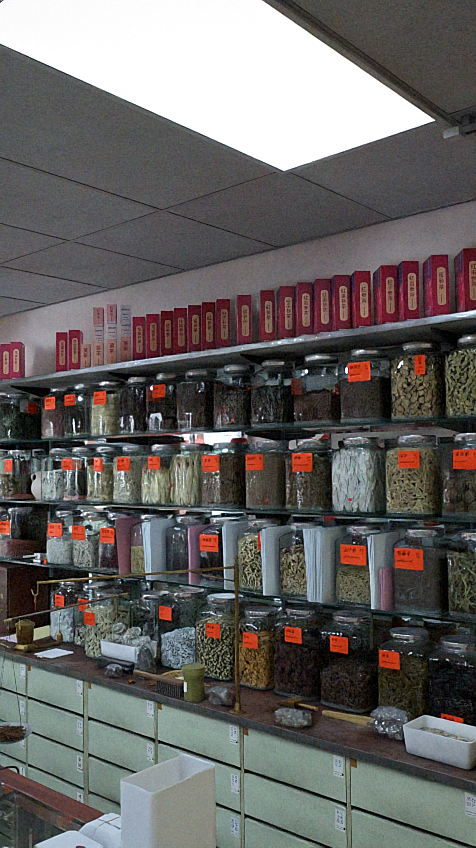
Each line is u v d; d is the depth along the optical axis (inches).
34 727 153.70
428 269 108.46
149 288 165.94
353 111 86.46
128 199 115.13
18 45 72.05
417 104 84.61
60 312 187.25
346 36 71.99
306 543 120.93
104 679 138.75
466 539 106.67
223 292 151.42
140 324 148.89
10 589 178.63
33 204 117.16
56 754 148.67
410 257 124.22
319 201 117.39
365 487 116.98
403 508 112.40
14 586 179.45
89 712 142.27
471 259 103.77
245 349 128.24
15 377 176.66
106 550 157.18
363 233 130.27
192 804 66.19
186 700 125.29
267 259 144.16
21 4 65.66
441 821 95.65
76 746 144.55
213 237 135.38
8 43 71.69
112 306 154.25
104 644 147.29
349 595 118.16
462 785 93.32
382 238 127.78
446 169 105.13
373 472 117.50
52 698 149.97
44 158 99.68
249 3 65.92
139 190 111.74
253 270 146.39
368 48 74.13
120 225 127.52
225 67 76.51
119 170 104.06
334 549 121.16
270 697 126.84
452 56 75.78
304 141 94.37
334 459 121.83
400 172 106.02
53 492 169.70
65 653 157.36
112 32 70.08
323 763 107.54
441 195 115.40
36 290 174.56
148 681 137.08
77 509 173.51
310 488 123.65
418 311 109.73
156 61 75.21
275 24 69.12
